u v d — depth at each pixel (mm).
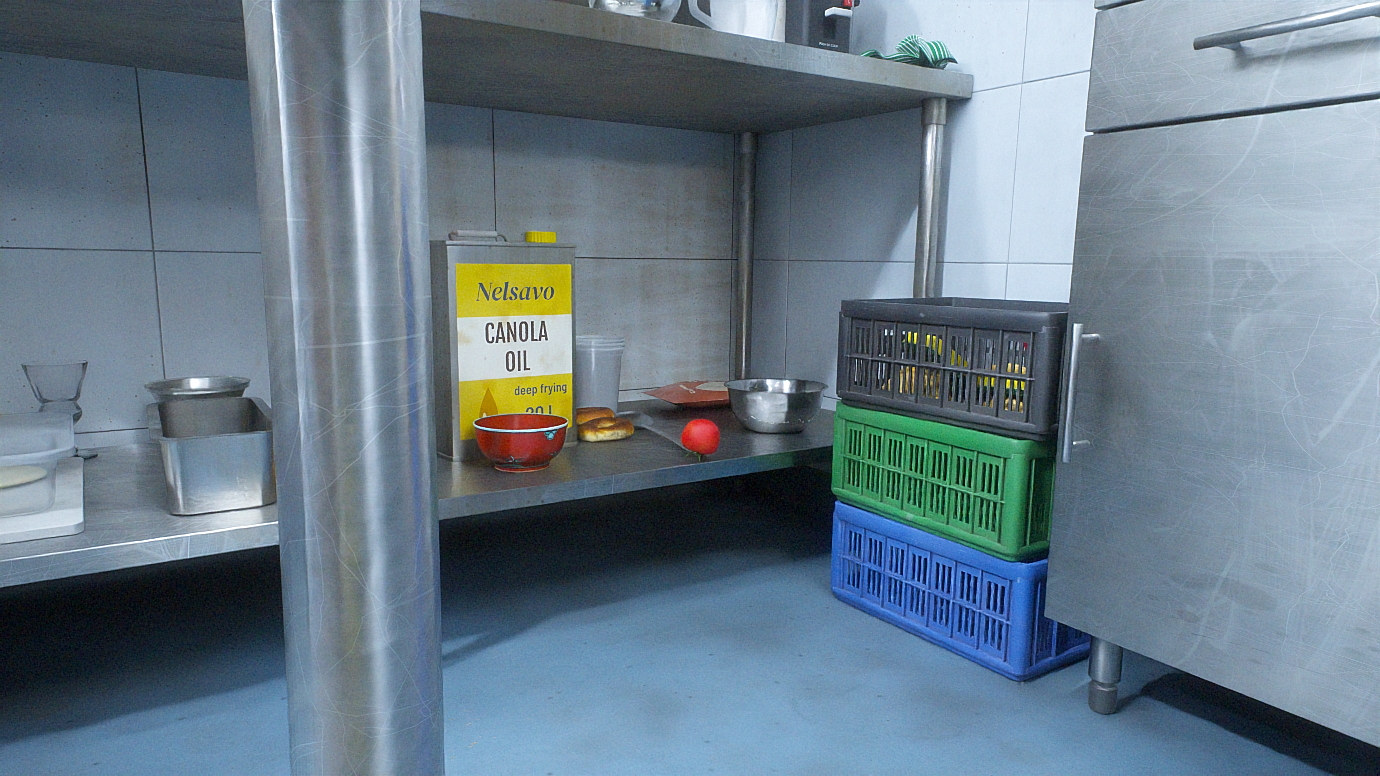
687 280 2116
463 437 1424
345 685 217
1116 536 1071
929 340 1317
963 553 1297
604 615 1456
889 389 1435
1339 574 885
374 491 212
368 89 199
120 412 1538
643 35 1249
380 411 210
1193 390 984
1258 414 933
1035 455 1204
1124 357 1046
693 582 1608
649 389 2101
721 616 1458
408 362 214
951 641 1329
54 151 1442
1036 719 1152
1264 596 942
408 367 214
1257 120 914
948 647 1343
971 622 1306
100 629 1394
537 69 1410
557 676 1246
